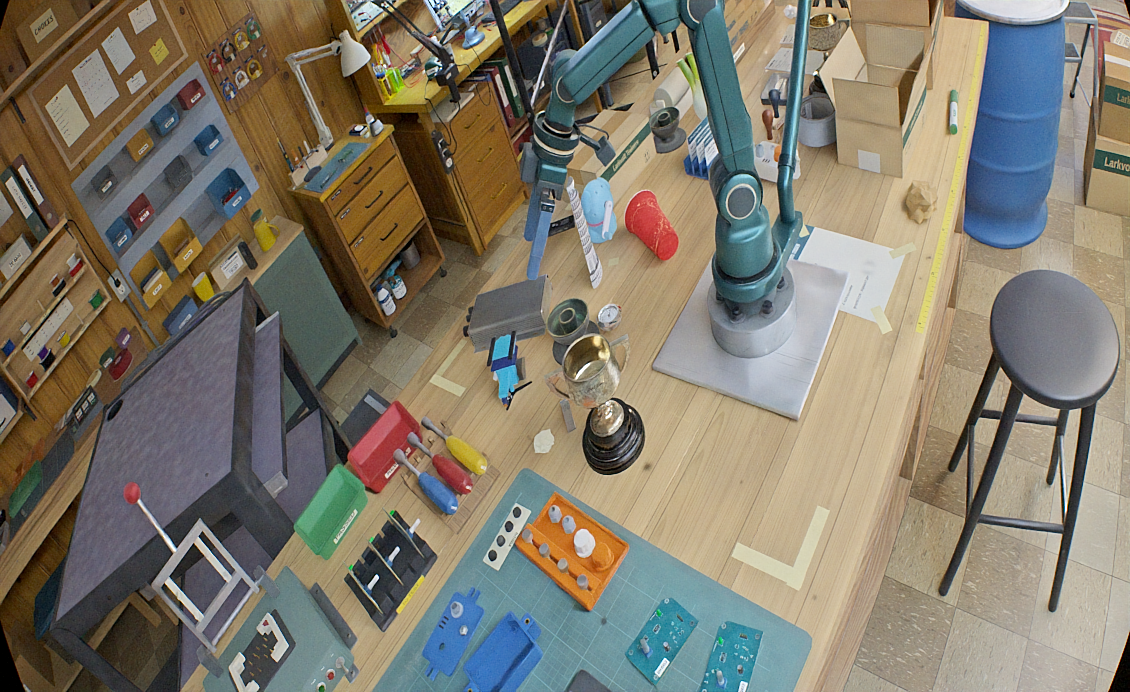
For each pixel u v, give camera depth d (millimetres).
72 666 2049
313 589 942
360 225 2776
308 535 1024
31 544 1814
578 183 1324
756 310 893
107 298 2277
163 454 1096
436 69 2861
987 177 1868
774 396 849
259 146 2855
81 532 1043
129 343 2366
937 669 1264
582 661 718
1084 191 1938
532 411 1025
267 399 1242
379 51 3093
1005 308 1078
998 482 1474
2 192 1896
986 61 1665
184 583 1419
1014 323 1048
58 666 2079
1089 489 1313
